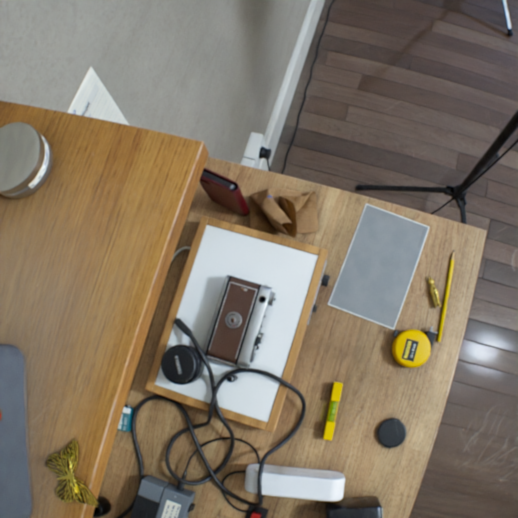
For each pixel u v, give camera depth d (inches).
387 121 69.35
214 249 33.85
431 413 31.98
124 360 14.20
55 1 18.00
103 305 14.62
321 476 29.97
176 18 29.40
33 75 18.48
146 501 30.85
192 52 33.57
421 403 32.20
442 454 59.13
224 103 43.97
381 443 31.65
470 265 33.80
